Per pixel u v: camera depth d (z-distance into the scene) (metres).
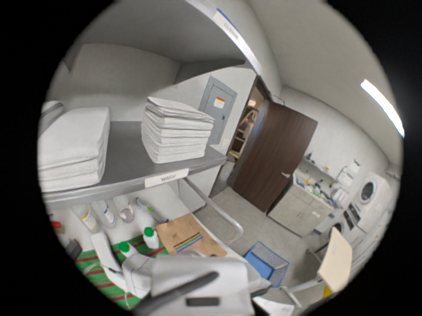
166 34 0.155
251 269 0.097
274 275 0.646
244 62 0.247
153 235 0.268
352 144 1.039
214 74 0.602
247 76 0.856
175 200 0.626
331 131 1.351
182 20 0.103
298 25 0.305
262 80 1.076
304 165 1.777
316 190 1.434
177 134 0.221
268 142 1.801
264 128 1.817
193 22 0.112
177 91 0.495
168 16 0.082
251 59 0.218
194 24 0.119
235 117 1.061
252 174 2.043
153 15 0.065
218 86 0.681
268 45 0.797
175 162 0.248
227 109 0.893
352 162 1.051
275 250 1.133
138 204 0.461
